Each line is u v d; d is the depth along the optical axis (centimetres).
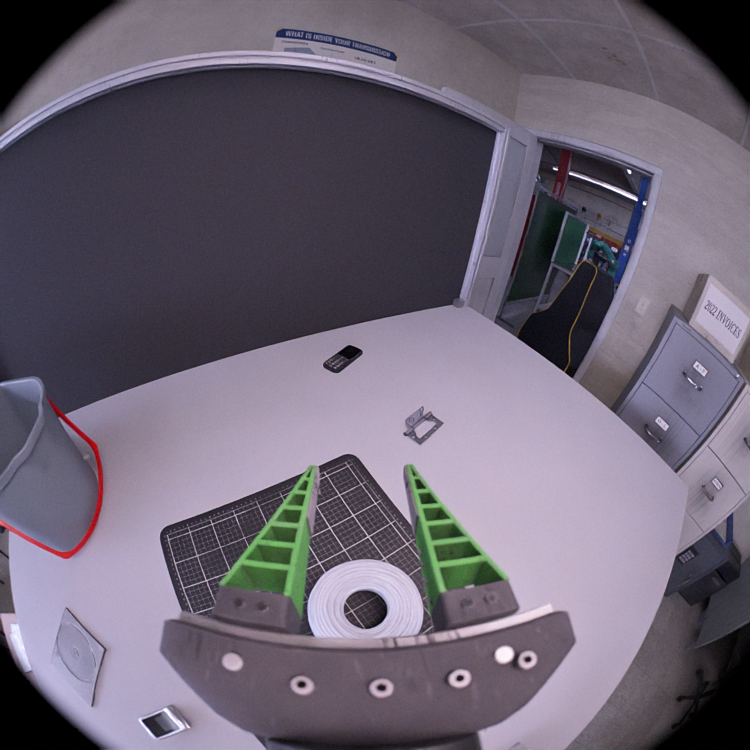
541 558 43.7
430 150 72.3
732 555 46.6
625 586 35.1
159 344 63.5
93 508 34.5
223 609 6.0
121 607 23.7
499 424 72.0
